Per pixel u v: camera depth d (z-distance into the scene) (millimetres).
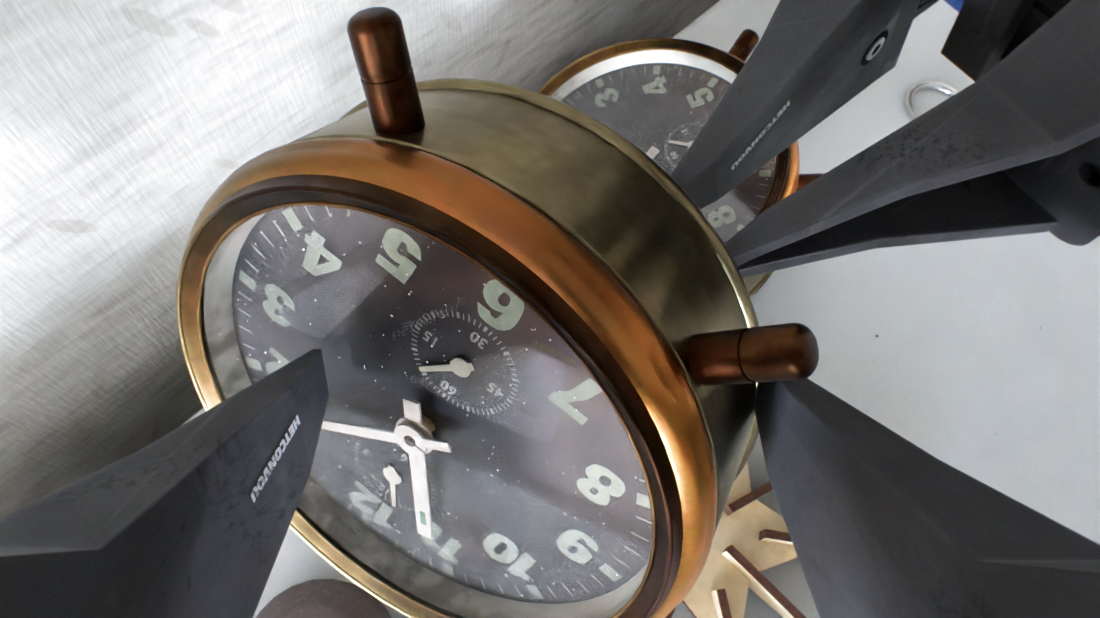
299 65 300
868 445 94
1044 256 309
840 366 282
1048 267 306
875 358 284
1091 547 73
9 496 343
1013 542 74
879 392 277
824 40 130
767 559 239
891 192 121
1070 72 109
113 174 267
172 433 95
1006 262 306
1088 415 277
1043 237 313
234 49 270
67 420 338
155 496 81
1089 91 108
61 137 241
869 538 90
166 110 265
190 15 247
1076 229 144
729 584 235
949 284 300
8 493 341
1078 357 288
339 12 296
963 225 145
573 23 441
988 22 134
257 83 289
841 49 139
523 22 401
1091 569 60
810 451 104
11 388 298
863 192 122
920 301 296
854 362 283
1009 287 301
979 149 117
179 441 93
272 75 292
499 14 379
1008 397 279
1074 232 145
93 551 70
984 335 290
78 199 262
